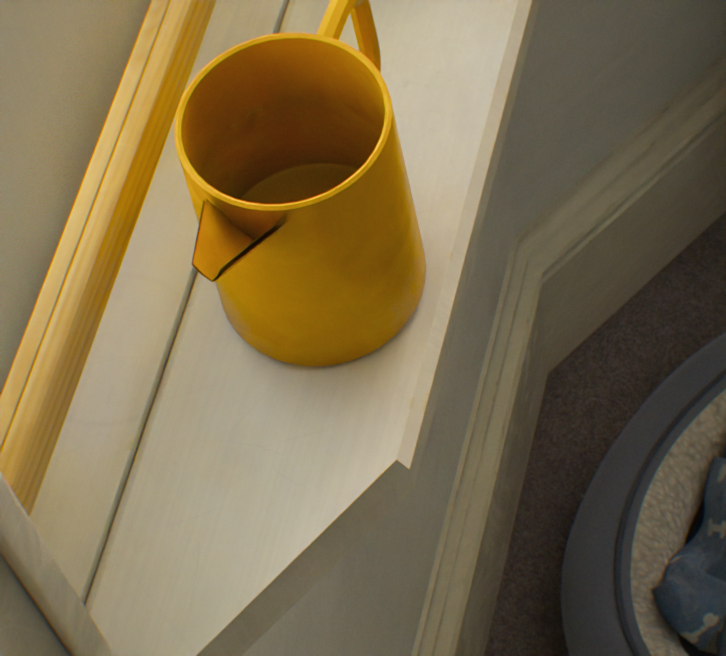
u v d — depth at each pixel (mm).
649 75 1620
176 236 808
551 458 1760
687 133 1700
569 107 1552
